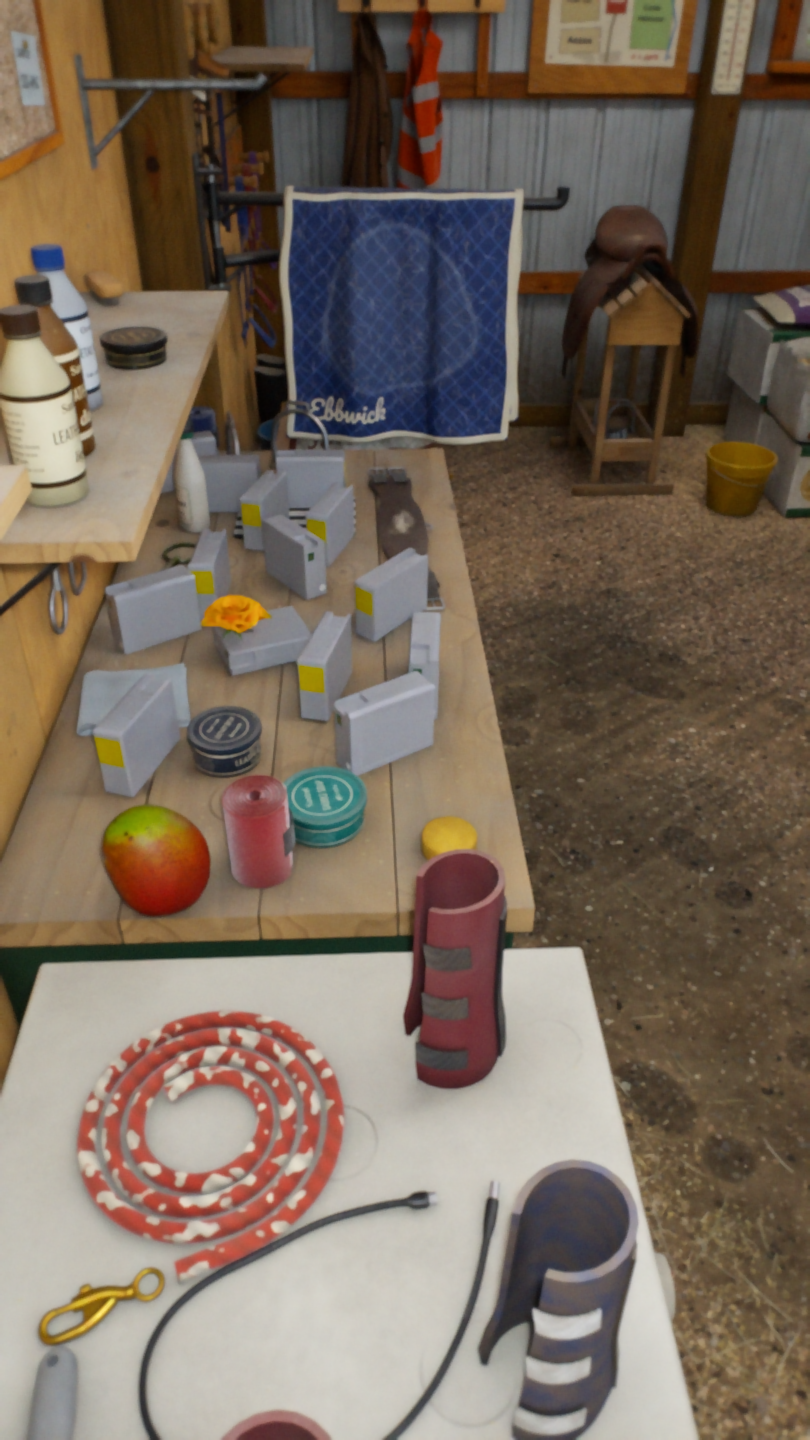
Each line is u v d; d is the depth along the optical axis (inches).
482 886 33.36
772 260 173.34
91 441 40.92
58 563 39.01
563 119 159.67
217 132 128.57
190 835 42.48
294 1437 20.39
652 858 95.40
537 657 123.67
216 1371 28.43
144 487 38.59
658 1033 79.59
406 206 78.98
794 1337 61.81
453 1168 33.32
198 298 61.36
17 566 50.45
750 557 145.34
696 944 86.96
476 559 144.43
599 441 157.52
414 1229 31.69
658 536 150.72
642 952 86.20
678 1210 68.13
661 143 162.13
